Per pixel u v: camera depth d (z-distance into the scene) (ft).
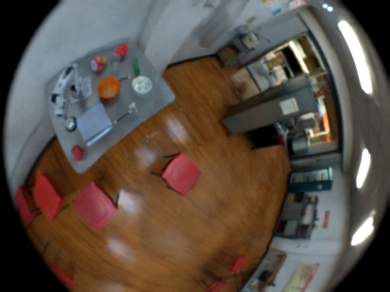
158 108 2.344
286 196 11.270
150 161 4.354
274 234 9.408
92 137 1.381
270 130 6.379
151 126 4.601
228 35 5.384
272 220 9.380
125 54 1.994
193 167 3.627
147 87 2.194
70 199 2.171
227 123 6.414
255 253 7.259
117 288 1.521
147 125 4.510
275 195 10.073
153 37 2.123
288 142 14.292
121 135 1.850
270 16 3.968
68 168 2.393
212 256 4.935
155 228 3.848
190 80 6.174
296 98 3.432
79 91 1.189
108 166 3.397
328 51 3.688
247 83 10.141
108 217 1.978
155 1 1.249
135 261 2.859
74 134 1.303
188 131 5.564
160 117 4.884
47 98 0.843
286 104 3.850
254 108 4.910
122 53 1.797
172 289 3.017
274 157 10.771
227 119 6.245
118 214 3.202
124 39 1.911
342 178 7.142
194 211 4.987
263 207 8.430
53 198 1.091
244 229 6.726
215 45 6.141
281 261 5.739
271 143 6.838
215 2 1.680
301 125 12.370
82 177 2.707
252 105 5.174
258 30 6.217
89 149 1.463
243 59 10.042
